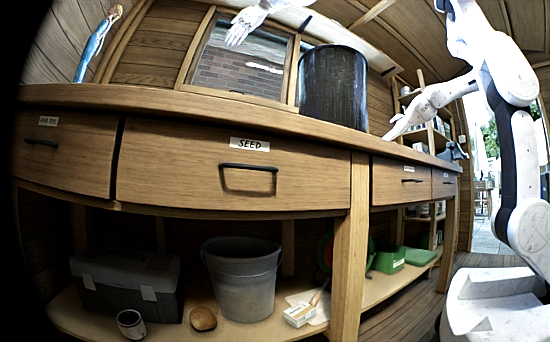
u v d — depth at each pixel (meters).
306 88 0.569
